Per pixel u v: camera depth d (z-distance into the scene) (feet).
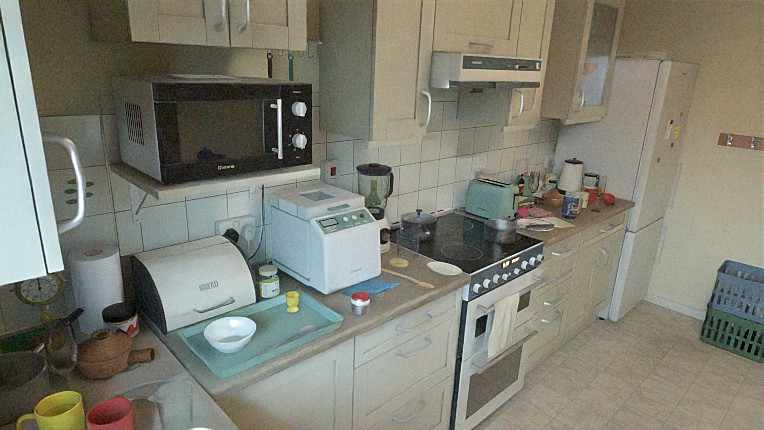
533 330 8.342
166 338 4.561
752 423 8.153
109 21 3.982
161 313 4.567
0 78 1.777
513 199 8.272
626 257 10.516
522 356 8.050
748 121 10.213
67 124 4.446
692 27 10.626
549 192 9.440
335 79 5.997
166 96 3.784
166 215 5.283
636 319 11.400
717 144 10.636
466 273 6.332
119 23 3.819
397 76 5.783
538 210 9.113
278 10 4.509
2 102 1.797
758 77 9.963
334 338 4.722
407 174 7.891
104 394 3.786
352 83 5.784
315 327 4.787
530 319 7.913
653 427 7.955
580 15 8.686
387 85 5.670
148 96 3.867
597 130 10.474
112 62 4.587
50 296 4.242
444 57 5.953
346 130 6.021
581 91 9.018
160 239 5.302
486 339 6.765
